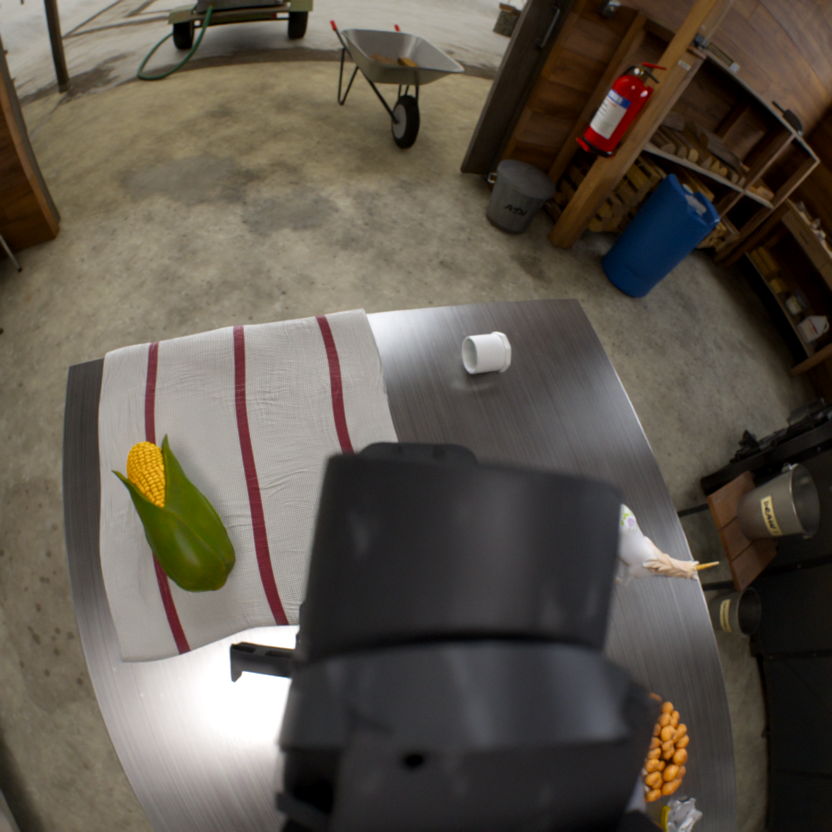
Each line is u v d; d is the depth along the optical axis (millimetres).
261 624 287
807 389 2346
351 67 2585
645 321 1944
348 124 2098
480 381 441
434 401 416
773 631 1166
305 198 1703
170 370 355
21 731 533
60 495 936
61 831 382
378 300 1537
